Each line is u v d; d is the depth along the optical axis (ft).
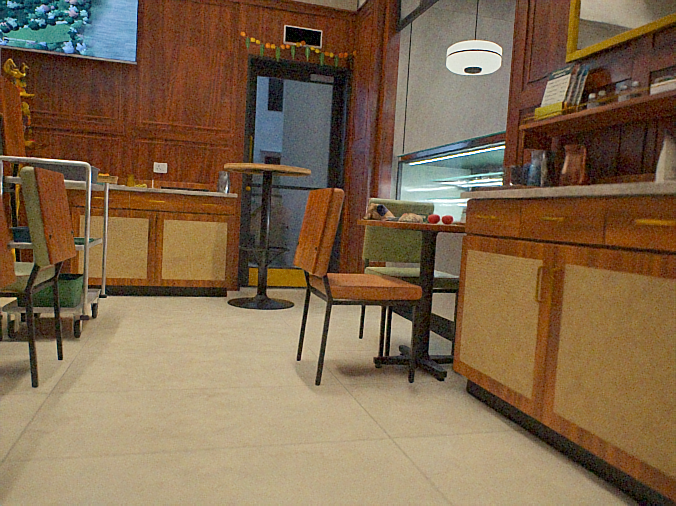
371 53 15.725
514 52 9.369
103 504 4.517
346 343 10.766
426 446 6.063
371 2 15.903
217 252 15.259
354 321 13.086
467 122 16.071
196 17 15.987
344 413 6.931
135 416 6.431
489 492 5.104
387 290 8.134
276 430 6.262
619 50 7.123
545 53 8.613
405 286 8.250
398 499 4.878
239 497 4.753
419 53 15.495
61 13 14.687
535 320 6.319
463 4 15.746
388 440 6.166
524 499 5.011
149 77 15.764
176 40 15.886
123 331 10.671
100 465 5.183
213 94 16.285
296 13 16.768
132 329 10.886
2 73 14.720
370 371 8.899
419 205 11.147
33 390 7.100
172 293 15.211
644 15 6.674
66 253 7.889
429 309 9.213
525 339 6.486
